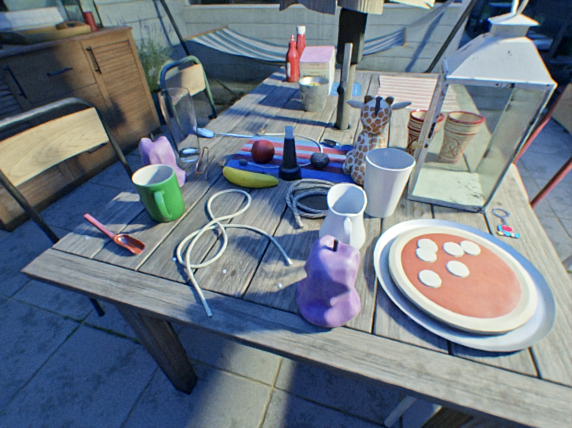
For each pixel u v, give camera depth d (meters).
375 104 0.590
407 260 0.474
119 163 2.310
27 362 1.111
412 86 1.242
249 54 2.884
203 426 0.938
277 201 0.634
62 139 0.939
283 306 0.432
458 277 0.445
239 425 0.937
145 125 2.534
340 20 0.732
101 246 0.540
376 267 0.473
